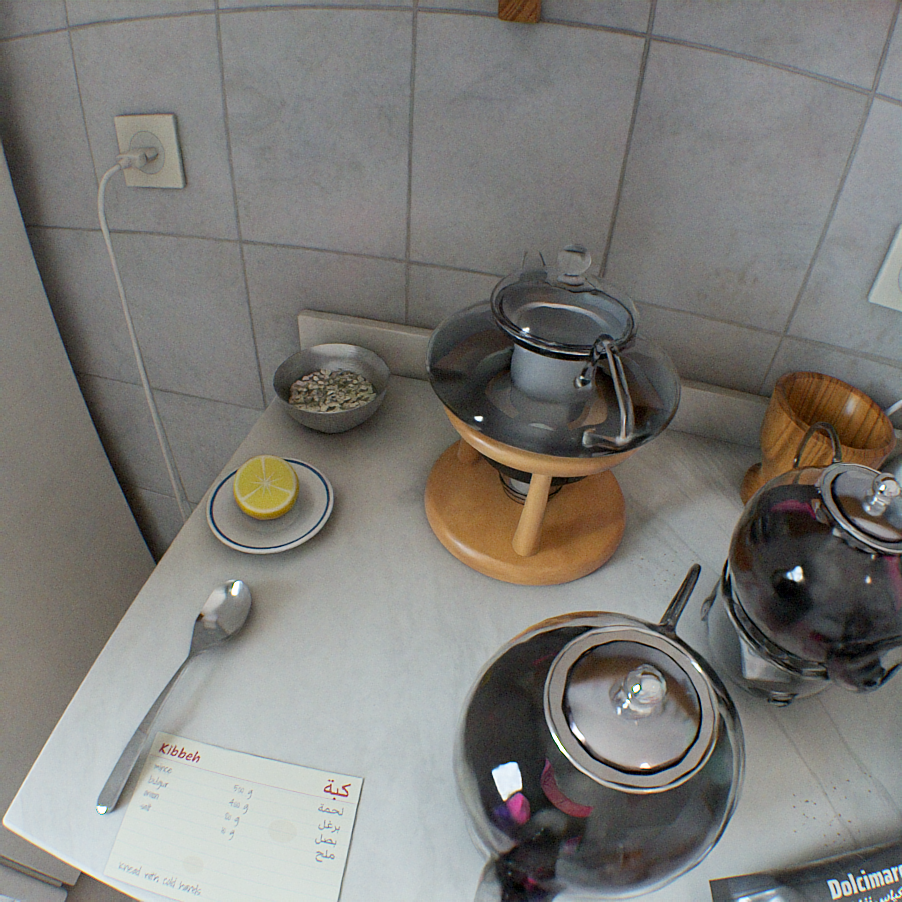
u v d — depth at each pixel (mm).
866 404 505
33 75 538
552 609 472
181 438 894
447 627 455
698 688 240
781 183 469
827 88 404
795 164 454
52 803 320
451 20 446
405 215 580
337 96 511
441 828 342
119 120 554
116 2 473
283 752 371
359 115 520
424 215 576
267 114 535
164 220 641
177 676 390
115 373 834
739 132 451
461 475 552
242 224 625
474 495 534
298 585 473
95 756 350
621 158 495
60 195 643
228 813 335
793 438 476
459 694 414
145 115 549
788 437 482
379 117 518
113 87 538
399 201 571
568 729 225
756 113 437
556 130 492
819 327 546
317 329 673
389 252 612
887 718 398
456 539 497
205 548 492
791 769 372
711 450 630
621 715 224
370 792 357
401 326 660
